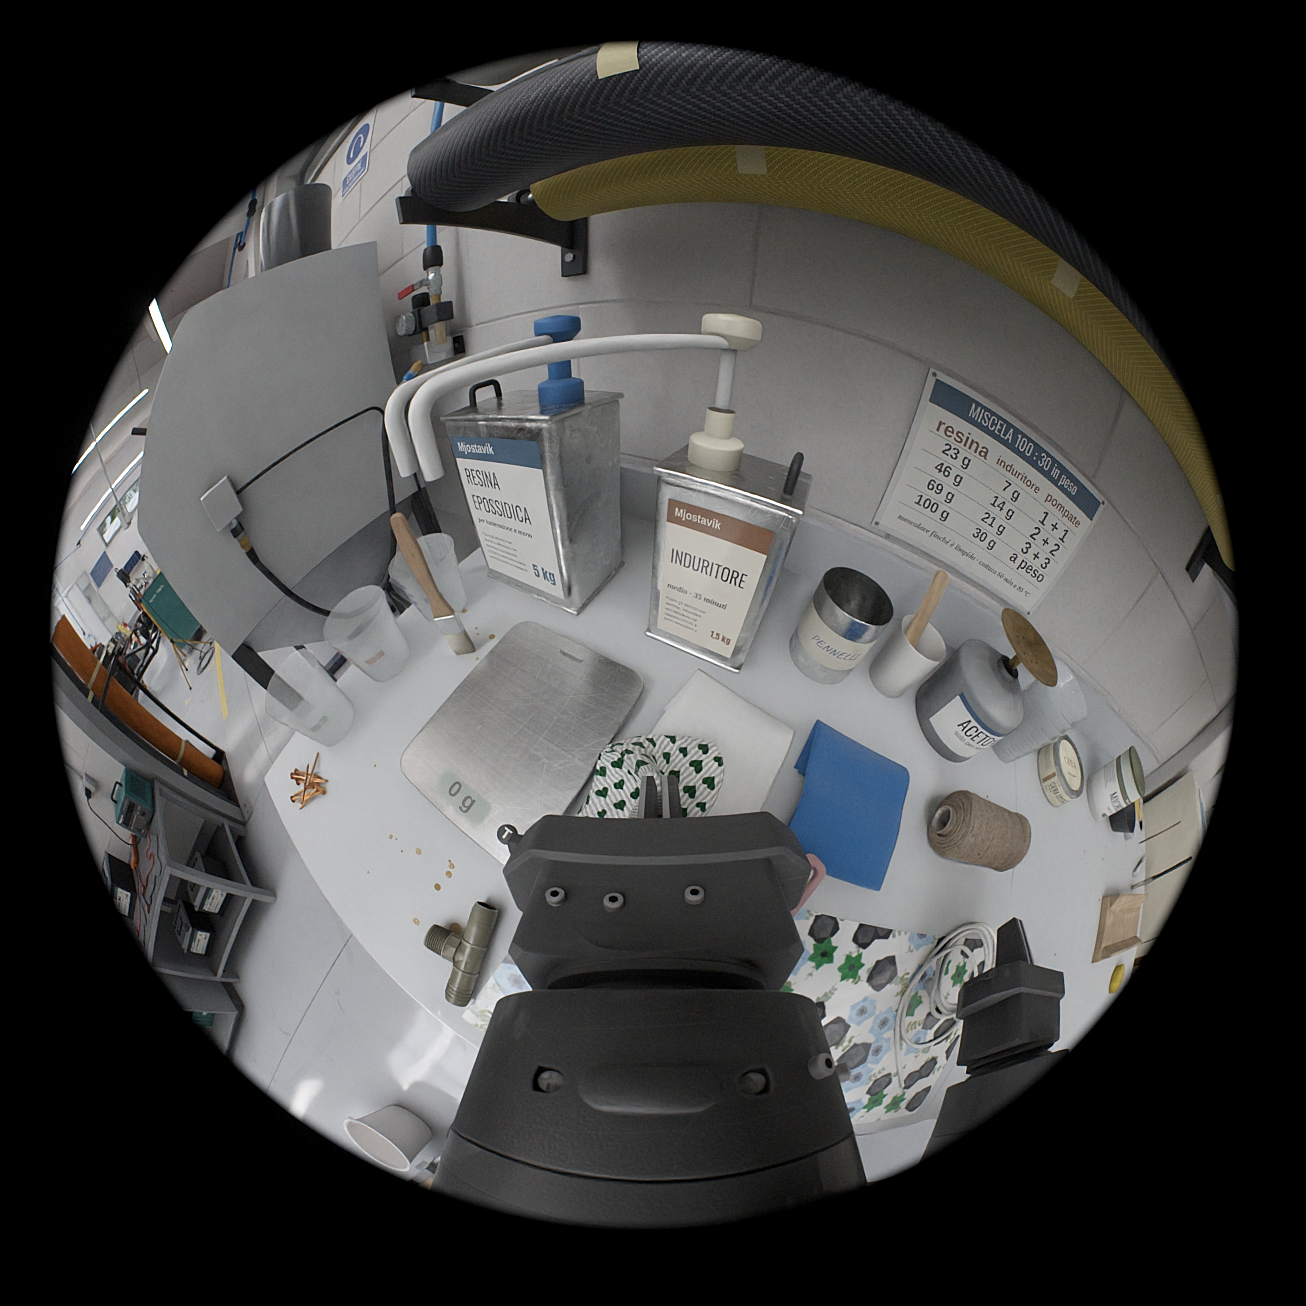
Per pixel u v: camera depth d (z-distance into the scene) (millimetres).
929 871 203
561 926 70
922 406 234
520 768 267
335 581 565
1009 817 166
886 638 399
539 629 366
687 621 337
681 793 253
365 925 158
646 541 507
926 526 325
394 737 288
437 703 319
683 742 273
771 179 76
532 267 286
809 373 287
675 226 197
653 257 241
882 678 332
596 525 359
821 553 430
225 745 880
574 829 112
